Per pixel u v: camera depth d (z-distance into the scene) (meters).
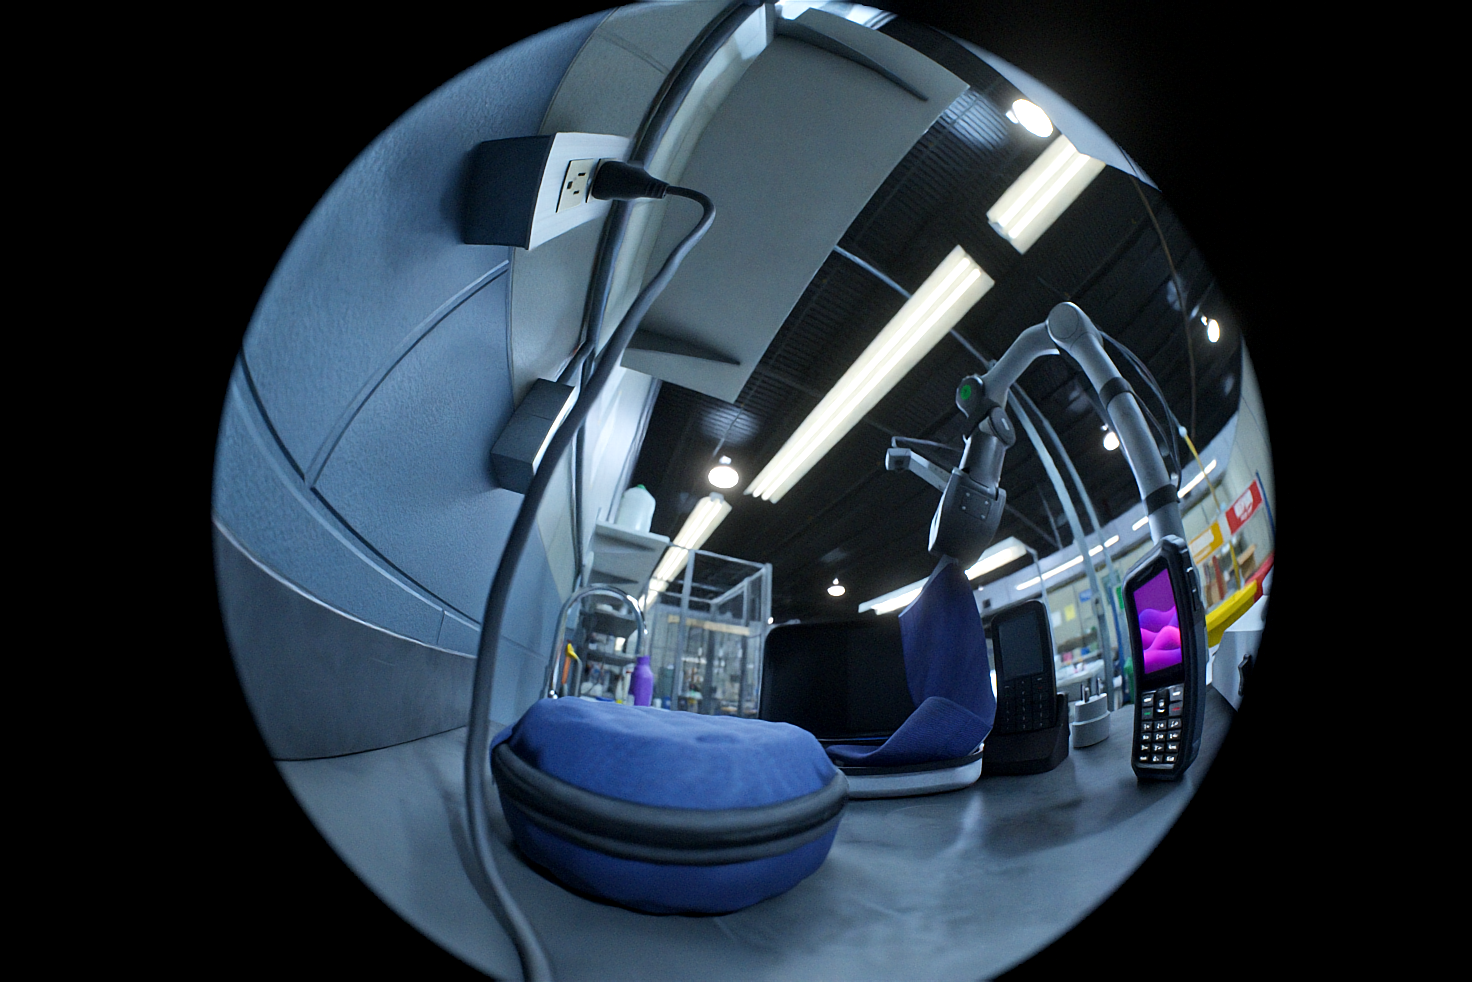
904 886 0.058
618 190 0.124
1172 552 0.055
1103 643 0.846
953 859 0.067
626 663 2.543
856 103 0.149
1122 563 3.357
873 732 0.354
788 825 0.073
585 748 0.083
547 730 0.091
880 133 0.188
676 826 0.063
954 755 0.174
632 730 0.096
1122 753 0.067
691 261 0.408
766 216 0.339
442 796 0.071
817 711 0.405
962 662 0.318
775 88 0.144
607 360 0.105
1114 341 0.187
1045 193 0.494
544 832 0.057
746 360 0.575
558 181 0.086
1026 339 0.317
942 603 0.333
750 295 0.460
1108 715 0.121
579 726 0.092
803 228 0.351
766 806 0.079
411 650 0.129
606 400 0.830
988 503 0.345
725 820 0.068
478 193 0.066
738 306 0.479
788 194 0.304
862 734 0.357
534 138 0.051
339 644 0.058
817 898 0.063
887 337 1.557
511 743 0.089
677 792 0.074
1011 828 0.072
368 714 0.068
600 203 0.144
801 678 0.445
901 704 0.361
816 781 0.098
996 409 0.405
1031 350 0.319
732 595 3.676
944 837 0.092
